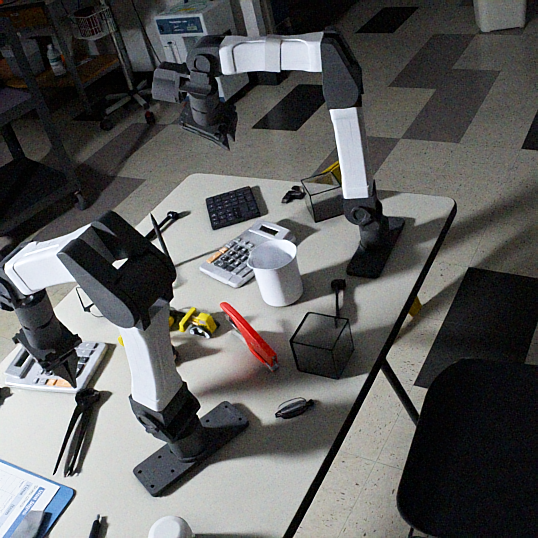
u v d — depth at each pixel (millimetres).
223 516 934
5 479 1058
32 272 852
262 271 1215
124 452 1064
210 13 3574
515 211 2579
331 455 991
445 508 1181
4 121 2800
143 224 1626
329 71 1073
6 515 998
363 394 1074
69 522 973
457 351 2068
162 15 3656
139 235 788
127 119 4173
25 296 895
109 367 1236
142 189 3359
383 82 3817
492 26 4138
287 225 1491
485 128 3152
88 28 3742
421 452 1310
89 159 3805
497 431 1291
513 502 1161
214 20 3617
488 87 3508
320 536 1663
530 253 2363
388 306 1214
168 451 1036
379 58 4132
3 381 1265
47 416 1164
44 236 3193
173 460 1019
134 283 757
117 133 4024
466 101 3421
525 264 2322
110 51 4602
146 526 943
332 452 992
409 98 3577
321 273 1330
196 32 3606
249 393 1114
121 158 3716
